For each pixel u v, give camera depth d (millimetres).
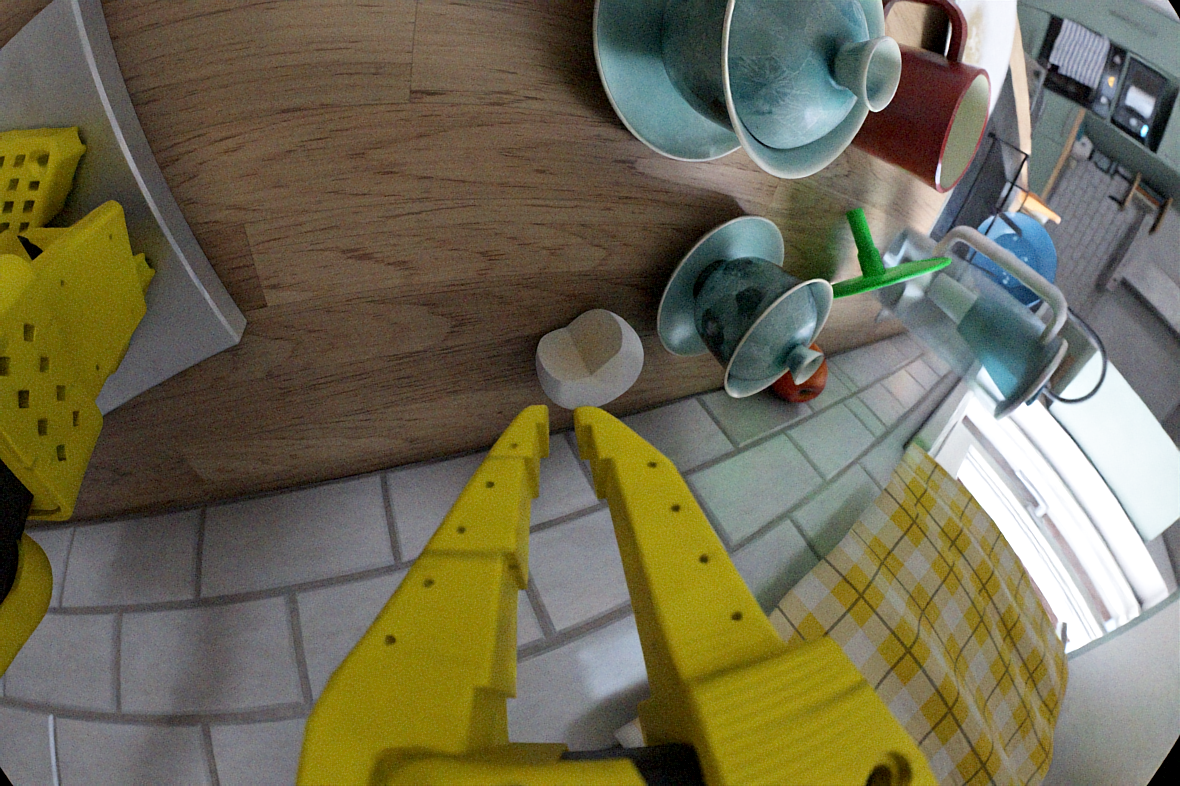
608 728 153
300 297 142
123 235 54
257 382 156
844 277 360
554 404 285
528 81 124
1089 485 538
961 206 373
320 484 226
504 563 51
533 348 234
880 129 145
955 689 104
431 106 116
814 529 274
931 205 350
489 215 161
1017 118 299
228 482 185
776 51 75
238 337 123
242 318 129
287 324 147
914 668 122
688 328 275
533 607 202
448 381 221
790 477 313
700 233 225
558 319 226
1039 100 584
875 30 80
